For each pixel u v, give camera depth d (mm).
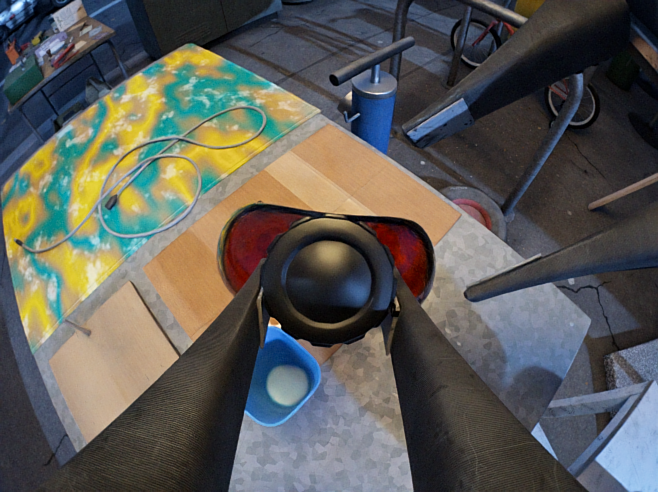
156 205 421
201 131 488
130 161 467
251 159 453
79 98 2000
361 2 2463
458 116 100
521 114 1678
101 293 361
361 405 301
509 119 1650
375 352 326
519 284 76
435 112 99
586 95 1853
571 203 1367
